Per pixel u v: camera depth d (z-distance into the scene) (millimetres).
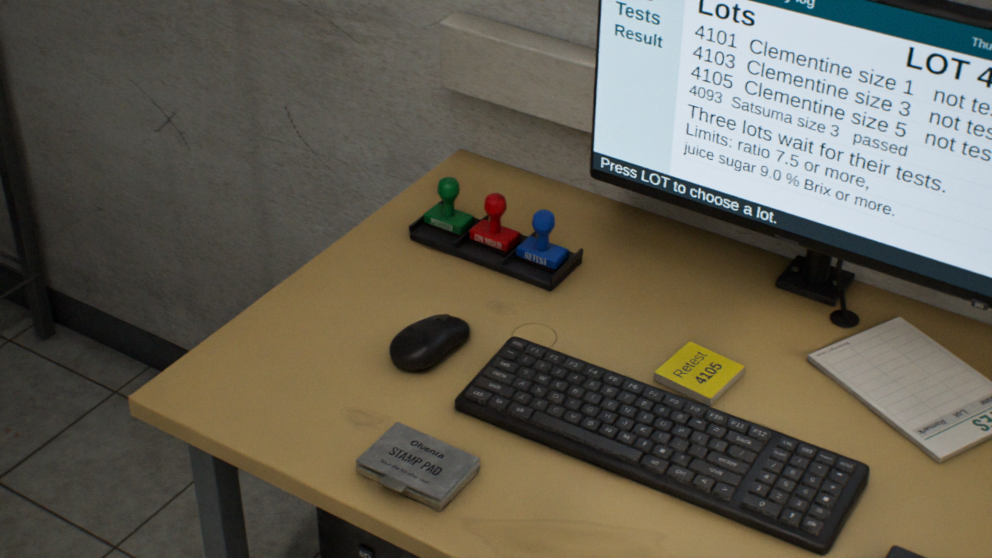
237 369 1664
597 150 1731
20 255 2805
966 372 1653
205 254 2568
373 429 1579
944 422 1580
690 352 1675
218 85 2324
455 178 2019
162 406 1609
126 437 2671
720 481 1488
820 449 1526
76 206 2722
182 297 2674
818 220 1604
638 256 1861
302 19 2145
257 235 2459
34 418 2714
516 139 2026
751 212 1650
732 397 1627
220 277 2577
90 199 2684
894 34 1445
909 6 1424
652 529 1455
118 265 2741
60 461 2616
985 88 1420
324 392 1631
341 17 2098
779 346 1705
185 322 2709
